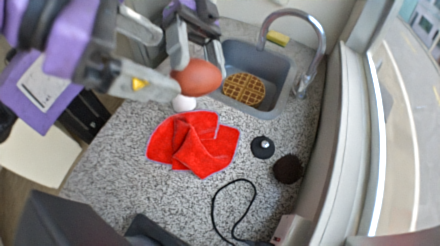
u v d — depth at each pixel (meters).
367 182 0.248
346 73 0.396
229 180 0.405
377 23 0.336
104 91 0.118
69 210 0.120
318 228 0.215
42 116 0.348
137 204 0.367
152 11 1.348
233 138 0.458
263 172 0.415
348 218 0.217
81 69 0.100
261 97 0.663
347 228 0.210
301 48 0.681
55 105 0.386
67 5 0.071
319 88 0.562
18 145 0.664
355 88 0.368
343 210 0.225
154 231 0.309
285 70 0.656
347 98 0.349
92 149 0.431
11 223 0.749
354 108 0.334
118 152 0.432
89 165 0.406
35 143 0.825
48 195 0.106
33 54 0.249
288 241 0.250
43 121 0.357
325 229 0.213
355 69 0.411
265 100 0.706
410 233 0.078
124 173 0.404
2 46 1.008
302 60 0.637
